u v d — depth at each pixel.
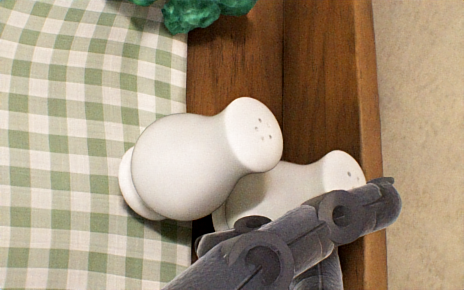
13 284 0.284
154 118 0.355
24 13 0.333
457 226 0.310
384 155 0.369
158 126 0.296
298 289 0.218
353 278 0.315
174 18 0.365
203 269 0.202
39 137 0.315
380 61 0.393
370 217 0.227
